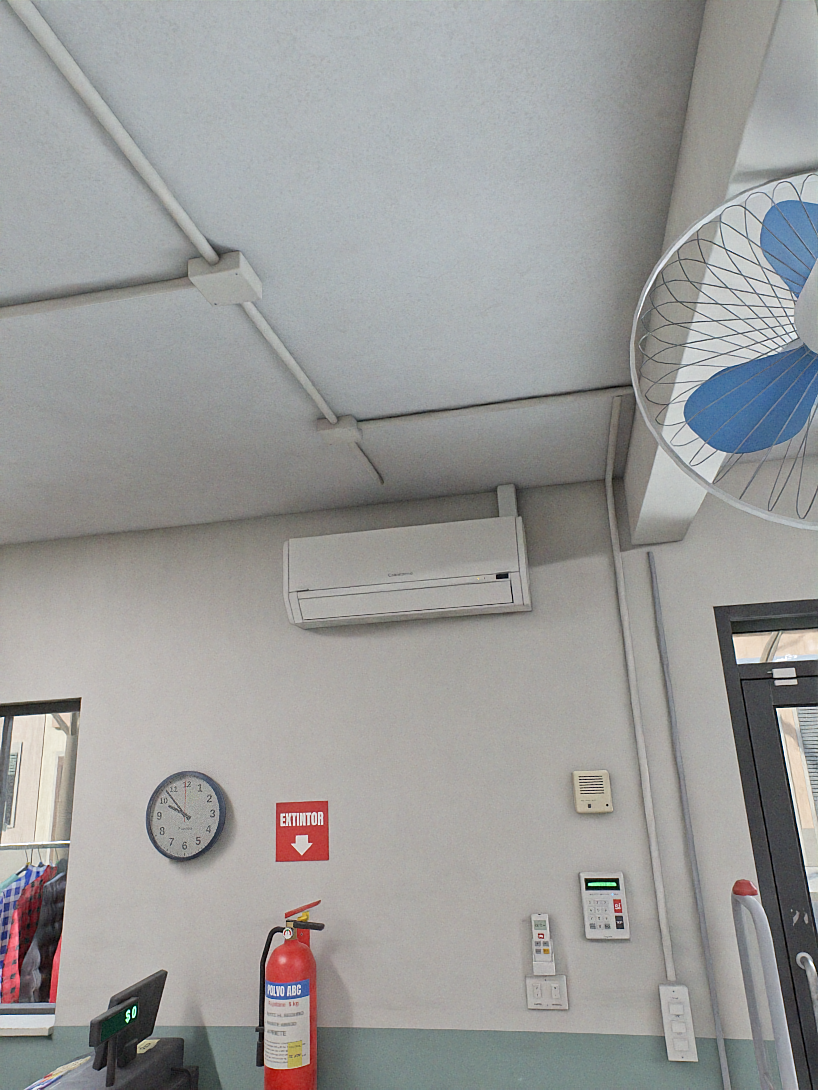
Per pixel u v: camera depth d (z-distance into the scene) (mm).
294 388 1860
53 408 1911
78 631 2864
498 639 2534
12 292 1448
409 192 1234
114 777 2690
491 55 1004
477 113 1091
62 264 1374
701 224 912
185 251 1351
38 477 2352
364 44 981
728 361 1327
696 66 1020
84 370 1736
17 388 1806
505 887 2341
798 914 2175
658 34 989
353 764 2529
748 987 2052
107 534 2944
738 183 908
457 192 1239
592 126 1124
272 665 2674
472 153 1162
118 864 2609
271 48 981
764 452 2427
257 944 2450
